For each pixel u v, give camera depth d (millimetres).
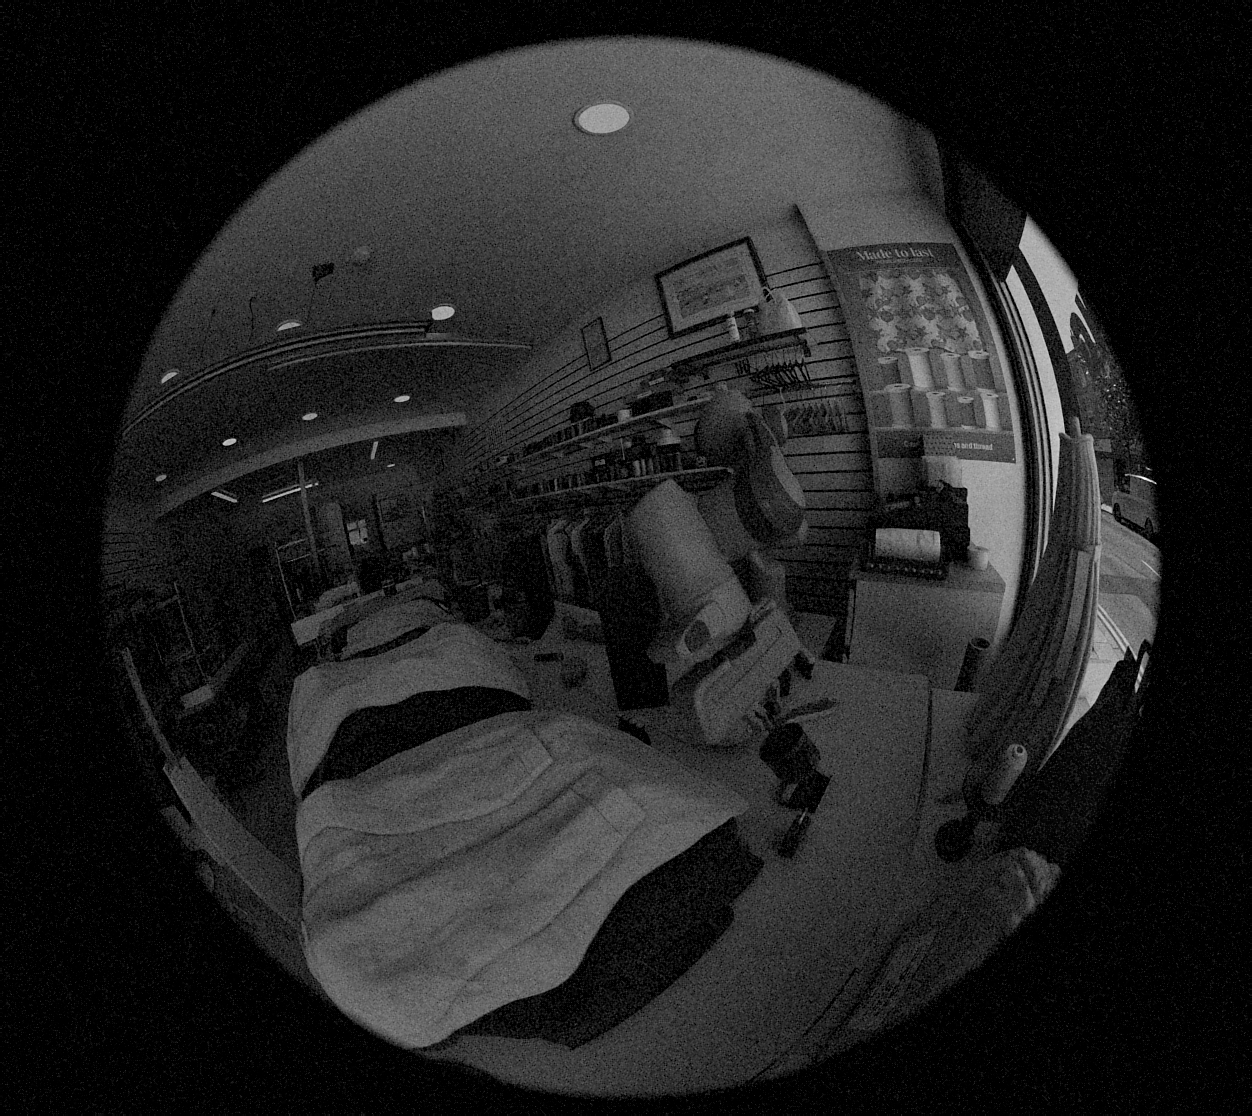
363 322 954
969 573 565
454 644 658
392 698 515
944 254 486
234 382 838
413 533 6154
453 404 3802
